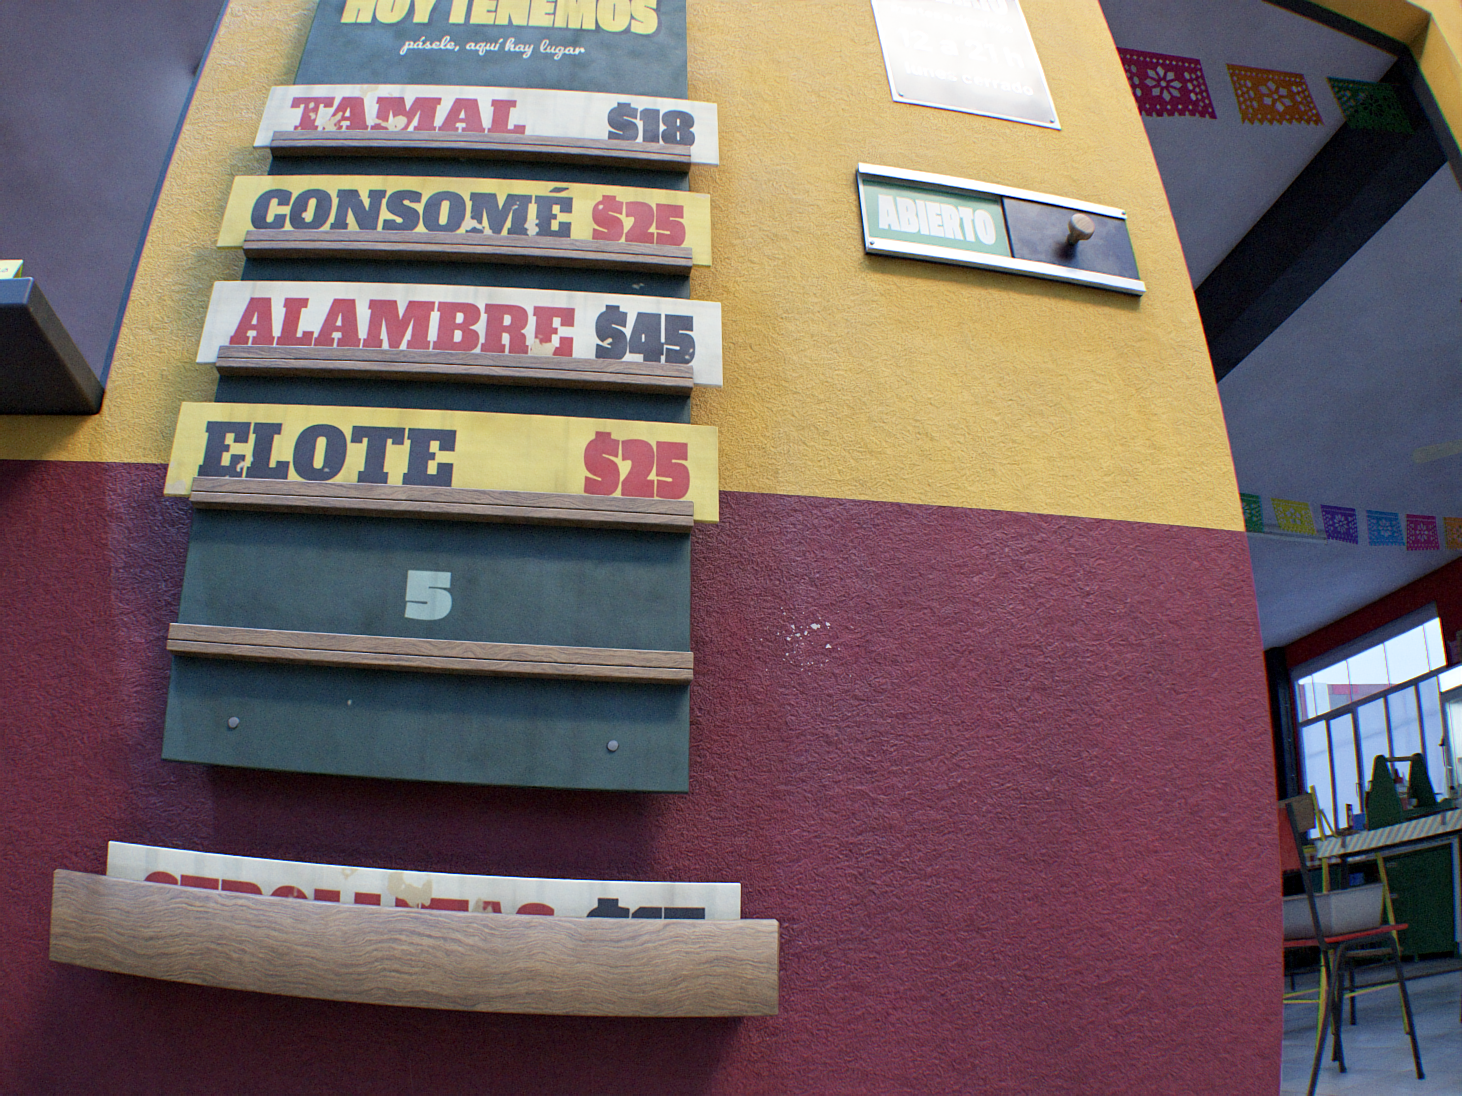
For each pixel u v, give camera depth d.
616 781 0.833
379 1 1.083
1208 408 1.053
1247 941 0.866
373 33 1.064
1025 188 1.123
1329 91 2.409
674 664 0.850
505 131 1.020
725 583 0.931
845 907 0.850
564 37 1.083
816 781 0.882
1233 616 0.974
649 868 0.846
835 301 1.039
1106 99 1.199
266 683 0.829
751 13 1.171
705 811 0.866
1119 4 2.286
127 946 0.681
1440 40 1.480
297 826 0.828
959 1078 0.808
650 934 0.726
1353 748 7.024
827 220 1.072
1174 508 1.006
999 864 0.872
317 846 0.824
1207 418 1.048
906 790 0.887
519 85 1.053
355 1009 0.785
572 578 0.883
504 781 0.824
